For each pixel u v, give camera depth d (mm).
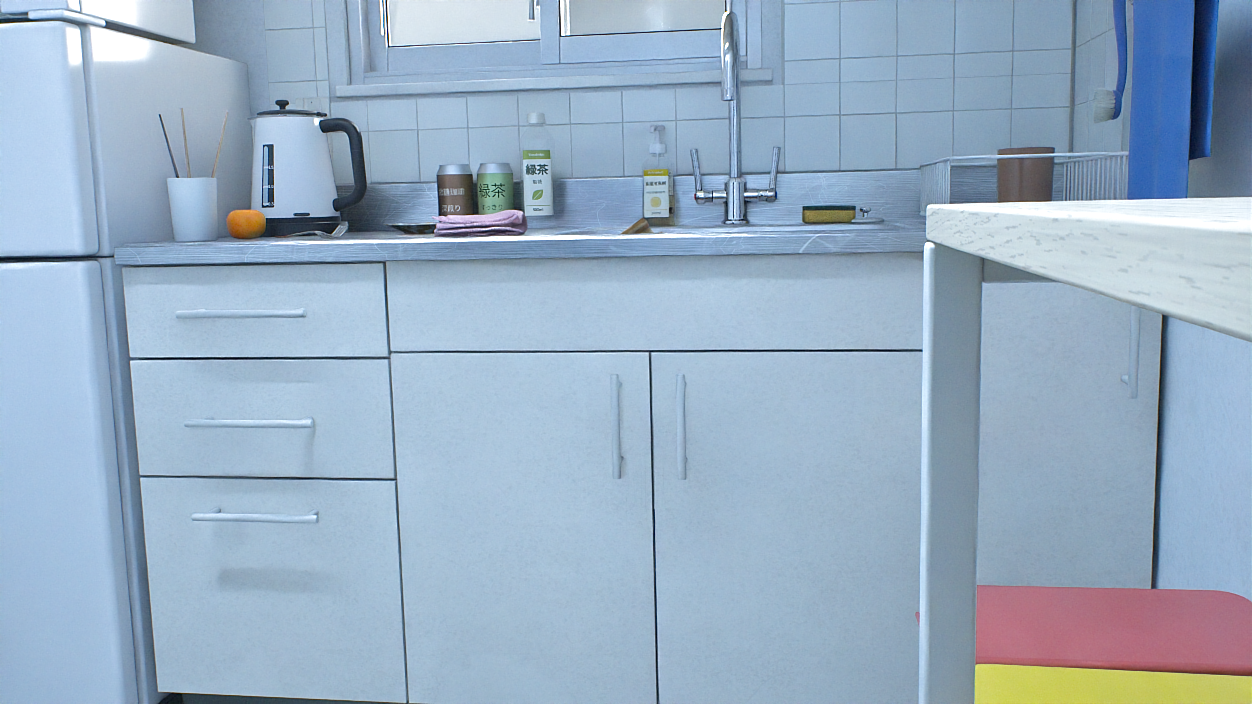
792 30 2061
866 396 1587
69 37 1662
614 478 1612
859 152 2073
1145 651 1049
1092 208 306
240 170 2175
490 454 1682
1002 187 1635
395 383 1689
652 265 1608
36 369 1726
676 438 1636
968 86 2029
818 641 1646
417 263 1660
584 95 2134
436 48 2225
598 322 1632
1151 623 1117
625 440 1648
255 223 1881
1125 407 1536
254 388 1725
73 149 1673
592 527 1674
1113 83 1756
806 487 1617
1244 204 312
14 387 1736
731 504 1637
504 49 2205
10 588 1786
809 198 2085
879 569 1617
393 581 1734
